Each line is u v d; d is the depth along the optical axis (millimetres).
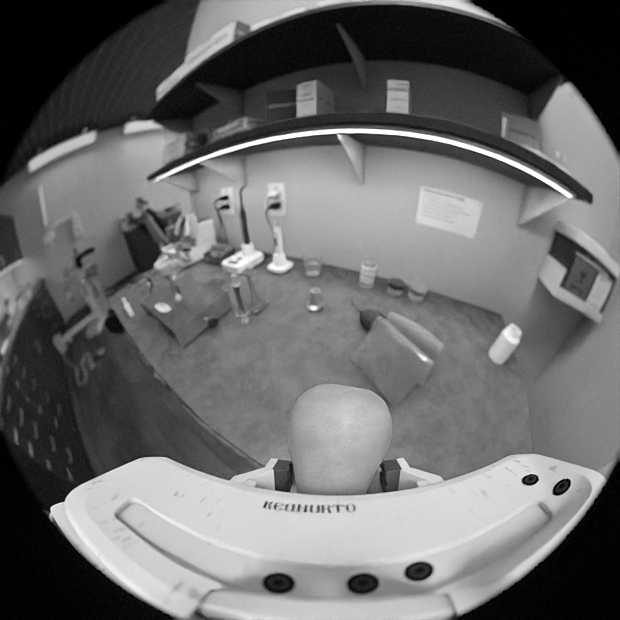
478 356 338
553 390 326
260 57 224
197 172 696
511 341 276
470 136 152
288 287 553
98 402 881
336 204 544
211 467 778
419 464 197
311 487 78
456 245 441
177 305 403
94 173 1351
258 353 365
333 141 383
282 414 270
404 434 237
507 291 413
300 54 229
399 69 232
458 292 503
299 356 361
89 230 1678
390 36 124
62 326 1333
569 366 277
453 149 244
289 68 298
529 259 333
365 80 280
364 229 549
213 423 248
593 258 168
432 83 224
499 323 419
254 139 302
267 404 282
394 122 192
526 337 427
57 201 912
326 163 483
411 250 516
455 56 114
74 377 960
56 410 439
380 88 291
